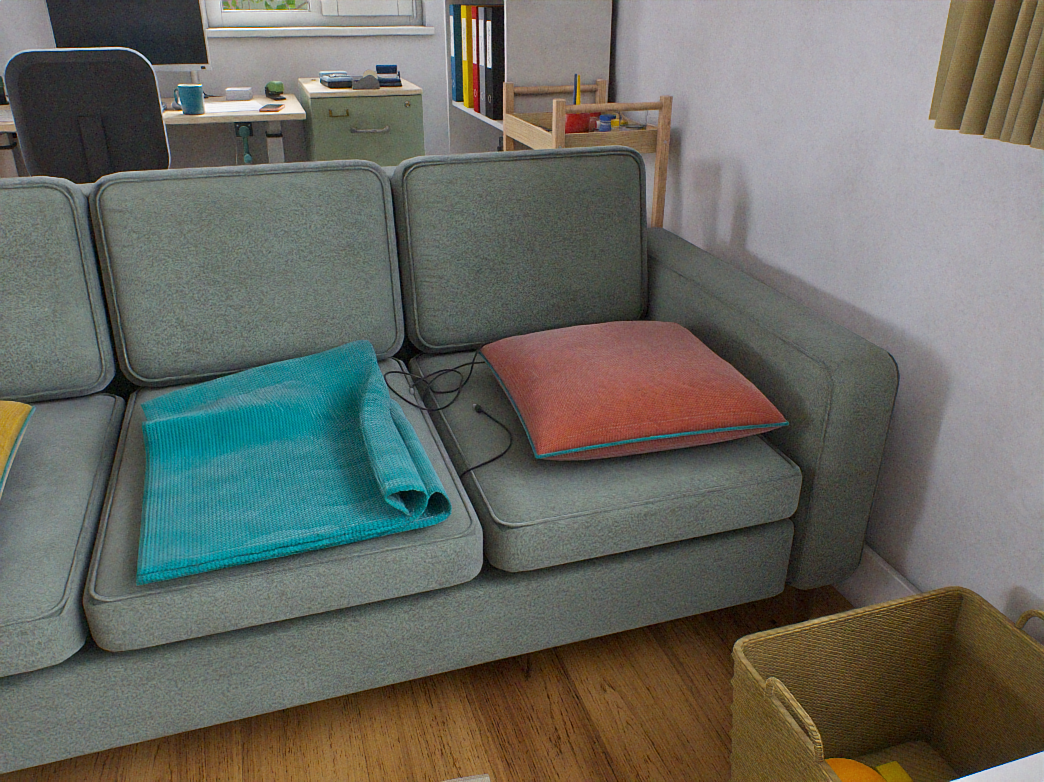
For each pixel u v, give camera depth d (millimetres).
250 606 1132
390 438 1270
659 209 2194
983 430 1338
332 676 1263
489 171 1657
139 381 1582
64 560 1151
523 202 1678
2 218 1427
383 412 1361
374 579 1176
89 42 3120
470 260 1677
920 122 1379
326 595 1163
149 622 1094
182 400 1432
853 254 1577
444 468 1358
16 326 1467
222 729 1406
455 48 2926
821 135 1620
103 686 1148
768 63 1751
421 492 1181
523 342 1507
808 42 1621
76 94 2452
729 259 1997
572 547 1264
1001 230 1256
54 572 1121
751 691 1134
